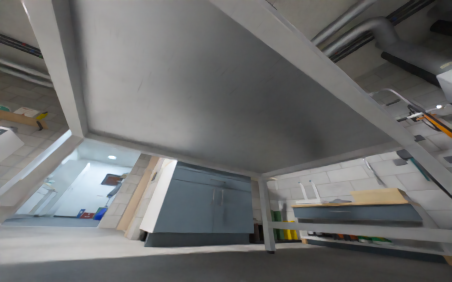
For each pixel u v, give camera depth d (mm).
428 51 1404
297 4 1594
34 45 2128
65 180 4905
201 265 646
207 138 819
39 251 729
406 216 1114
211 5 310
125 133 814
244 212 1438
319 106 558
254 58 406
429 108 1536
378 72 2116
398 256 1096
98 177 6328
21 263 554
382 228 640
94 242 1029
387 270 724
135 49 400
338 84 419
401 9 1538
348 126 660
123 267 569
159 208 1104
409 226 1273
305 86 480
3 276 440
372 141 764
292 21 1730
